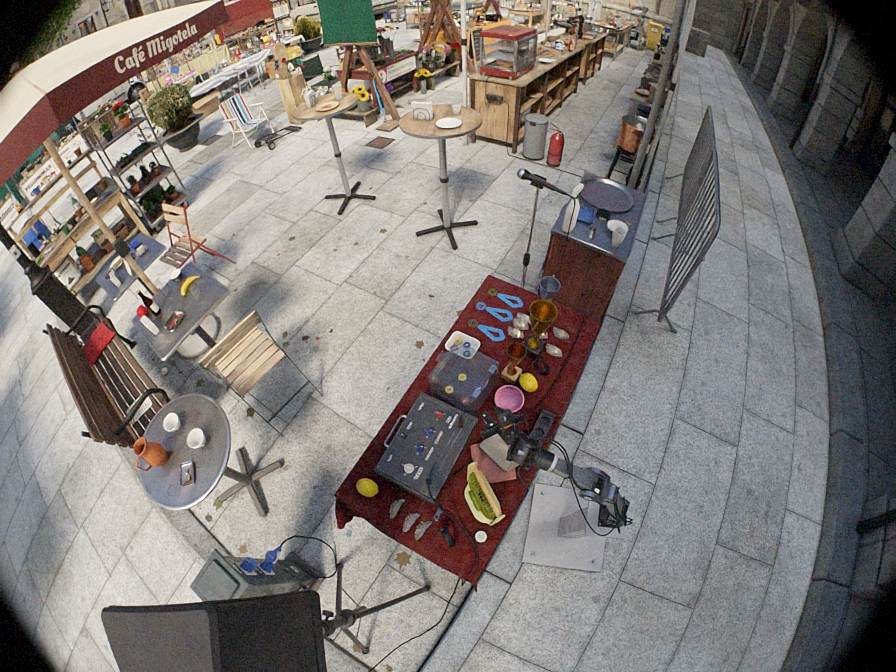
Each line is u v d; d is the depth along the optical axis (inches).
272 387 95.31
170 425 58.08
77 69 22.87
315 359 99.75
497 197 136.97
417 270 116.48
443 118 91.72
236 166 171.77
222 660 13.81
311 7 430.80
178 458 55.29
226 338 65.45
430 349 99.78
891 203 63.75
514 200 135.54
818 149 140.77
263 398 93.50
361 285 114.19
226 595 40.52
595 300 81.83
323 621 37.75
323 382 95.56
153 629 13.78
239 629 16.69
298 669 21.26
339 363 98.64
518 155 155.96
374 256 121.29
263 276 119.77
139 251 89.14
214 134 208.53
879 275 83.53
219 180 165.07
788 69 172.61
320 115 100.49
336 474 81.67
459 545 47.11
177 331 71.80
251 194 152.06
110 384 77.60
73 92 22.66
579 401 84.88
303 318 108.15
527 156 152.30
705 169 89.32
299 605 25.60
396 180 147.35
